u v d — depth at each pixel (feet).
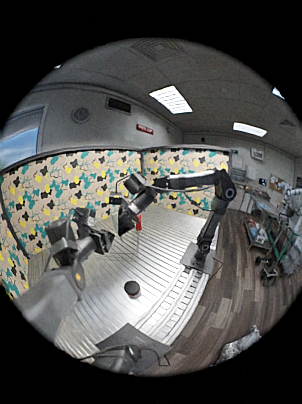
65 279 0.254
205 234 1.236
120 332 0.405
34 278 0.523
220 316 1.401
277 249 2.466
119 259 1.631
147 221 2.951
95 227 2.591
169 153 2.933
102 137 4.044
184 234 2.332
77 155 1.762
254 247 4.071
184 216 3.190
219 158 2.090
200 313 1.827
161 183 1.108
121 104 3.746
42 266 0.895
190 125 8.862
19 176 0.583
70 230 0.549
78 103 1.941
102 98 2.710
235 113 3.469
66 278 0.267
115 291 1.033
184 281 1.216
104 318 0.584
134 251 1.812
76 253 0.563
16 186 0.556
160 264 1.566
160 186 1.124
